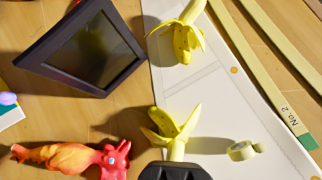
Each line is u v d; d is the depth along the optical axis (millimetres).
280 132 373
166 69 424
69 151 377
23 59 234
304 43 396
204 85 408
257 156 374
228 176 376
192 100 406
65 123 437
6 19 496
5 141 448
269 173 368
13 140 446
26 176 429
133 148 408
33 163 432
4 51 484
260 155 374
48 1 490
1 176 436
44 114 446
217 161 382
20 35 485
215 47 417
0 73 476
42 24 483
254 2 415
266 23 405
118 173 380
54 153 380
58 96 449
